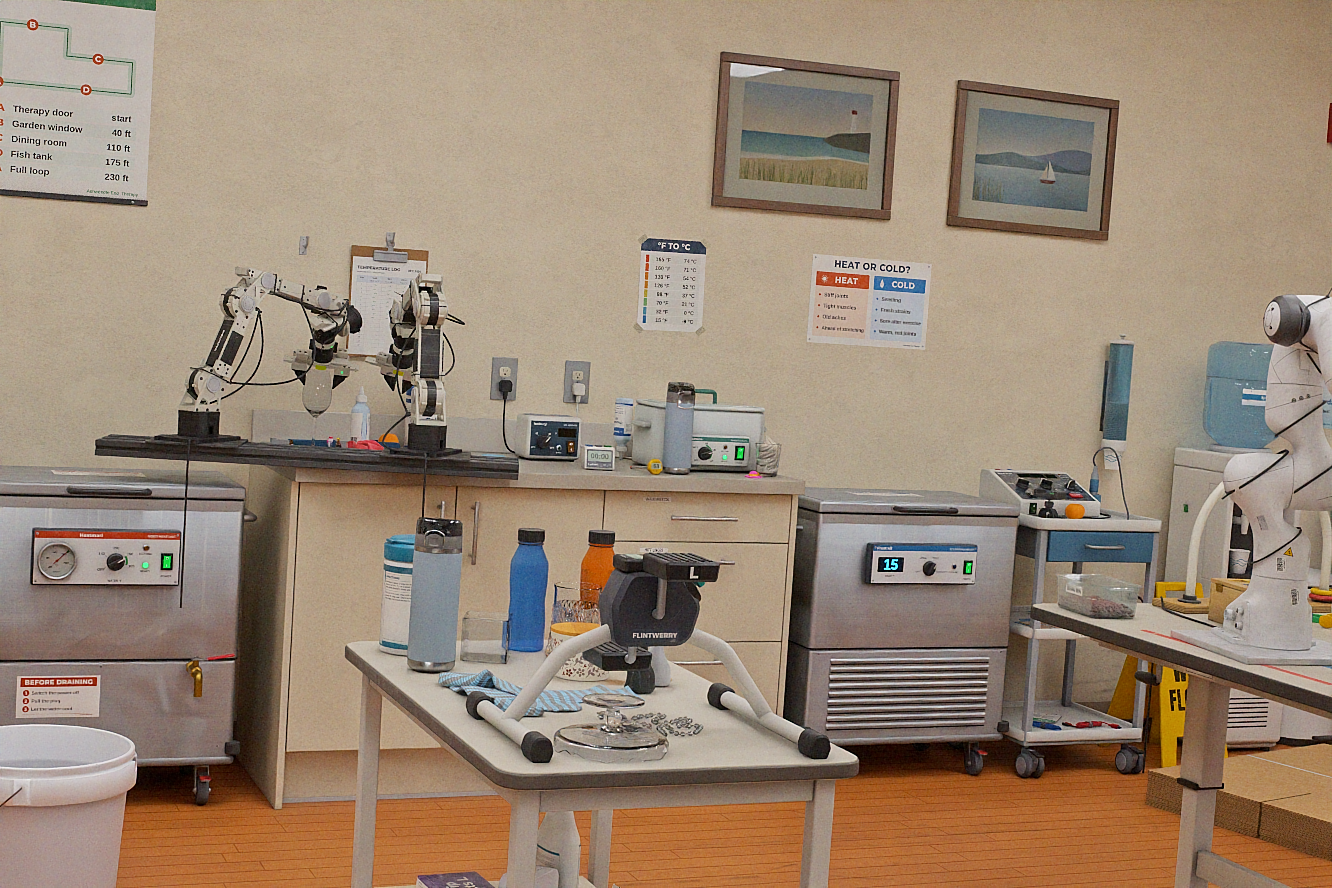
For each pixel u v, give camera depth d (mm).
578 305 5826
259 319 5056
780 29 6000
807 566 5639
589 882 3571
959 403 6366
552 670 2777
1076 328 6515
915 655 5751
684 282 5950
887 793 5616
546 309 5788
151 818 4854
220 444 4871
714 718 2991
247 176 5415
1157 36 6537
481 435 5725
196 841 4684
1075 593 4280
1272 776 5693
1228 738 6434
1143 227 6583
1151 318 6629
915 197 6235
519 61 5688
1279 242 6810
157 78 5297
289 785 5087
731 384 6043
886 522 5670
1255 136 6730
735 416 5564
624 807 2672
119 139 5270
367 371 5596
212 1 5335
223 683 4967
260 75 5404
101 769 3670
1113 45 6473
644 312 5908
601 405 5883
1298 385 3862
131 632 4865
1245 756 5944
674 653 5409
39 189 5202
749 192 5998
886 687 5718
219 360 4948
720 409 5545
